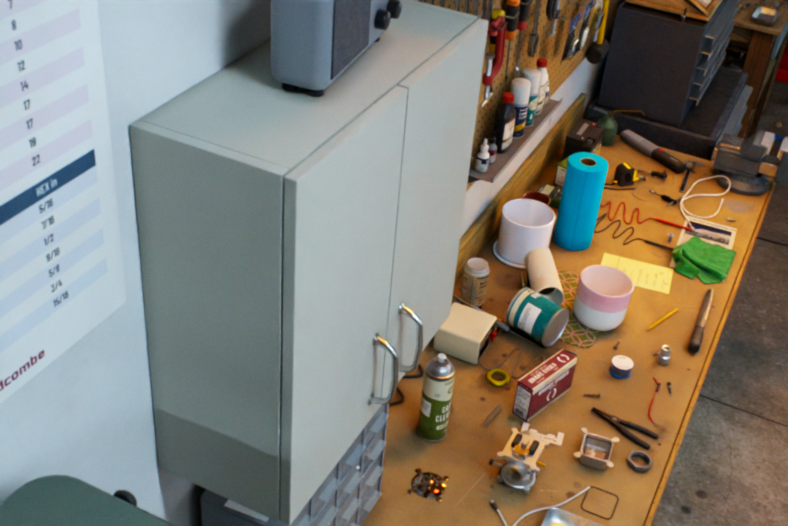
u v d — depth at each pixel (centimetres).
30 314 119.1
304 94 135.4
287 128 127.3
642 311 273.1
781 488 347.6
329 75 132.5
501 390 242.9
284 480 146.6
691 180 334.3
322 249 130.3
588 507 214.9
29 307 118.5
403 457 222.6
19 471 127.1
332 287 137.4
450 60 151.9
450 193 172.5
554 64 299.8
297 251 123.6
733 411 377.9
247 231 124.9
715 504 339.3
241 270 128.8
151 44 124.4
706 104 371.6
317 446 151.6
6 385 119.1
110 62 118.4
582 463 224.3
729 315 426.9
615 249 297.0
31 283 117.5
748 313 429.1
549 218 287.2
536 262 274.7
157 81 127.9
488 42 236.8
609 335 263.5
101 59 116.4
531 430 232.1
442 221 173.3
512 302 256.5
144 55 123.8
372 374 164.7
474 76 164.6
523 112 258.7
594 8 297.5
